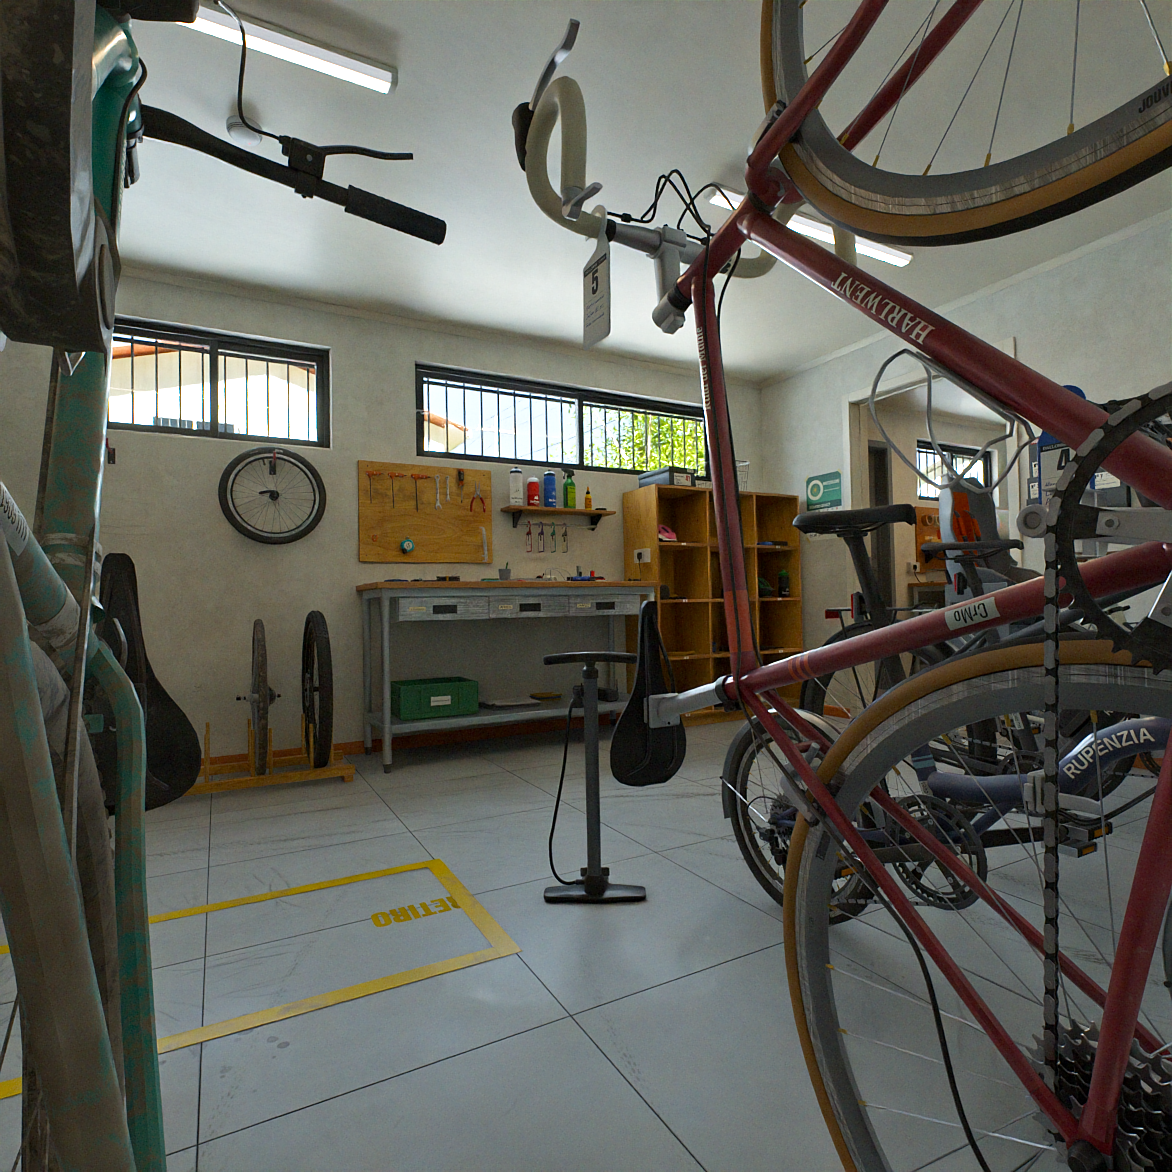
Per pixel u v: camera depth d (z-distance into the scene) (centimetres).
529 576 413.9
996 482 58.7
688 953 149.4
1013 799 119.9
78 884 41.4
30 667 17.6
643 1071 112.1
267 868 203.7
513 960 148.0
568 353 430.5
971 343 56.9
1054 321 330.1
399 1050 118.6
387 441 375.4
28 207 13.6
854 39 62.6
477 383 408.6
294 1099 107.3
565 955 149.7
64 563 44.9
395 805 266.2
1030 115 229.6
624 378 451.0
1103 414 48.9
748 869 195.6
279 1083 111.0
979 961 143.8
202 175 252.3
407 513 377.7
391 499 373.7
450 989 137.2
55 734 30.9
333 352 363.2
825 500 455.0
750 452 502.0
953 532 255.8
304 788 294.4
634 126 231.0
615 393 452.8
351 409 366.7
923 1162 92.9
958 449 632.8
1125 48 202.2
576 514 426.5
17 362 299.4
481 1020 126.7
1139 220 295.6
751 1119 101.2
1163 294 292.0
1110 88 218.1
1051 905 48.2
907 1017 125.1
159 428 329.8
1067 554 47.3
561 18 187.9
